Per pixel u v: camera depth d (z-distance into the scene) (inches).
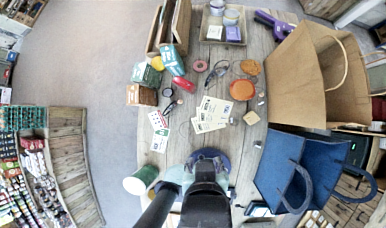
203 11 18.94
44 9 96.74
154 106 20.02
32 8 88.74
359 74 6.82
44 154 41.41
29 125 33.28
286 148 12.30
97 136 64.24
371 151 22.46
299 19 48.60
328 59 10.77
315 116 8.08
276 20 16.98
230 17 16.66
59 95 71.12
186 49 19.34
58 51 74.77
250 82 17.14
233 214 18.68
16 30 81.12
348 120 8.72
